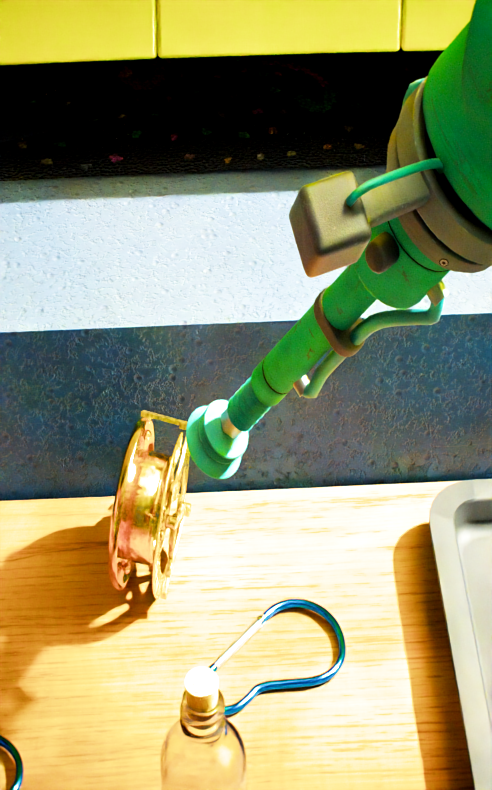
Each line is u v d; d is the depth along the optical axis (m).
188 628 0.950
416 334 0.987
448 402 1.011
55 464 1.016
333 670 0.921
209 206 1.057
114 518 0.920
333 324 0.819
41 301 0.992
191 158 1.092
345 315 0.812
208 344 0.983
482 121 0.689
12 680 0.923
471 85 0.677
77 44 1.008
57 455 1.013
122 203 1.060
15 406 0.996
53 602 0.963
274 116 1.128
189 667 0.930
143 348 0.982
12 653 0.937
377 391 1.004
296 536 0.999
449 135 0.708
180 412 1.004
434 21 1.013
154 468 0.938
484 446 1.027
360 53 1.188
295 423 1.012
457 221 0.718
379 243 0.752
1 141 1.110
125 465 0.923
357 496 1.023
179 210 1.054
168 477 0.921
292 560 0.986
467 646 0.907
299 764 0.883
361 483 1.034
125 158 1.093
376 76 1.165
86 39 1.007
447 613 0.923
